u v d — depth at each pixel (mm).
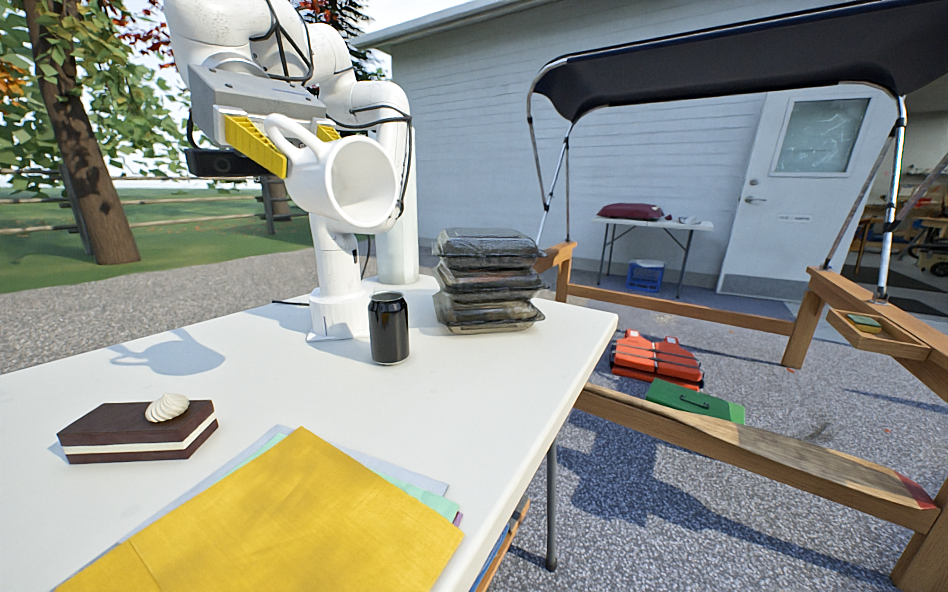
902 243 6072
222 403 455
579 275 4148
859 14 977
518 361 584
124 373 520
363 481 330
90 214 3967
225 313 2692
